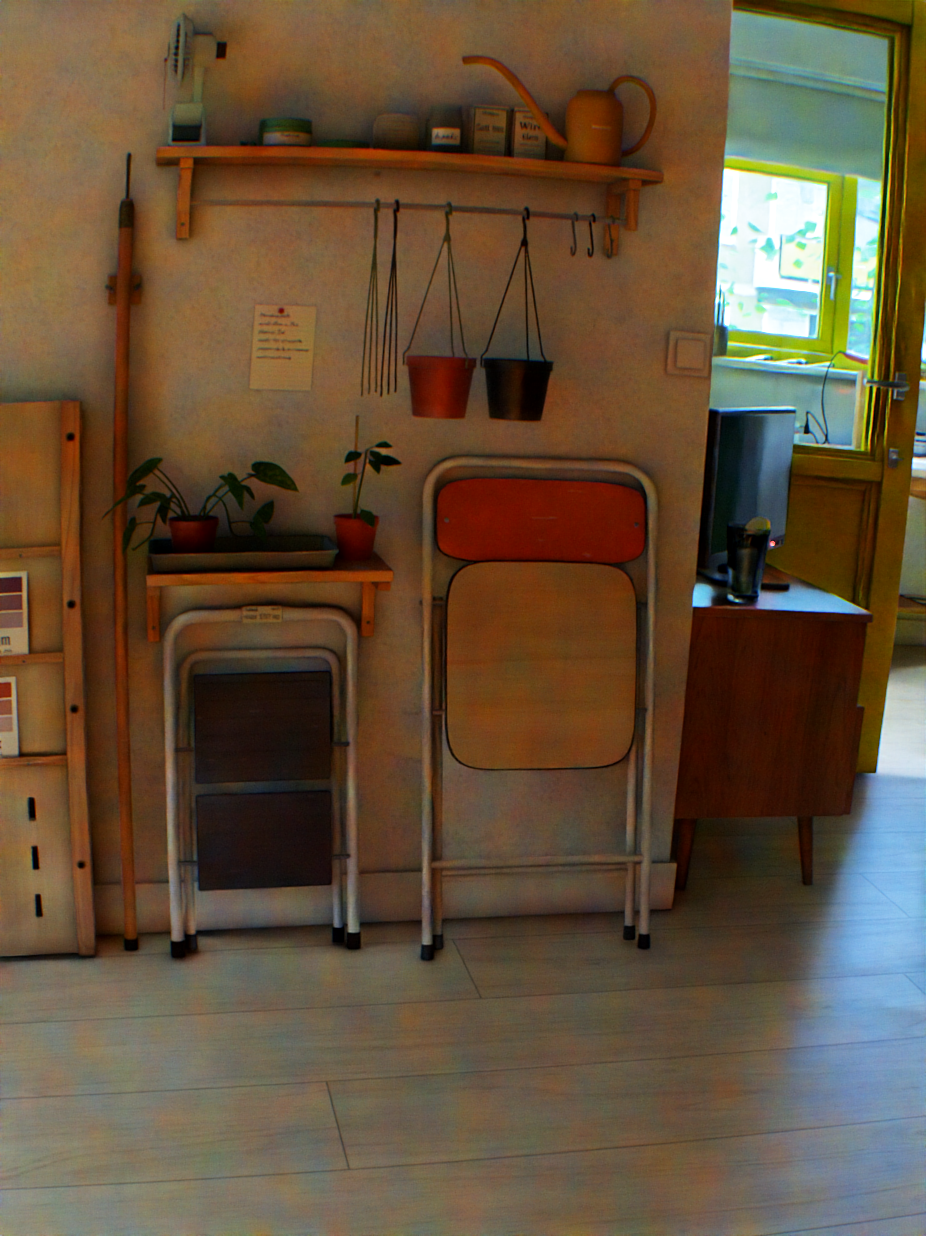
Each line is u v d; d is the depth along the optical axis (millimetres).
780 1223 1923
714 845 3246
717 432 2644
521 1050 2335
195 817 2604
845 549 3554
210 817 2509
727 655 2752
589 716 2579
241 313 2246
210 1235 1835
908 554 5322
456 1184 1978
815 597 2886
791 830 3371
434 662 2521
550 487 2473
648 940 2708
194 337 2245
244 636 2486
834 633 2781
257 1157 2010
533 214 2166
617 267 2346
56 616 2308
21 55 1961
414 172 2202
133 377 2250
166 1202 1895
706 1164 2052
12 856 2463
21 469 2191
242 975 2528
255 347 2275
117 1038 2296
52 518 2238
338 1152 2035
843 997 2569
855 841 3330
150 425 2292
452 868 2761
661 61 2192
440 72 2131
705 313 2413
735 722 2815
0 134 2014
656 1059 2329
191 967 2546
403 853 2726
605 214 2296
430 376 2210
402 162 2093
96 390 2245
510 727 2551
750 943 2764
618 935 2766
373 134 2112
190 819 2540
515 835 2762
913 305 3268
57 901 2517
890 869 3176
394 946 2670
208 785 2585
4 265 2115
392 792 2671
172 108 2003
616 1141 2099
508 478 2471
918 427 5110
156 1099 2133
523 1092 2215
